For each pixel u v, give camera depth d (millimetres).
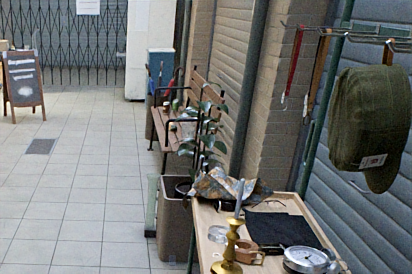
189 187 2680
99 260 2687
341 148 881
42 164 4243
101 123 5637
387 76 795
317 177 2102
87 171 4071
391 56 805
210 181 1488
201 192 1519
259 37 2301
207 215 1484
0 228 3062
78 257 2718
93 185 3765
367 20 1718
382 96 788
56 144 4825
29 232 3009
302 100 2194
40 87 5634
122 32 9703
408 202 1435
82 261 2677
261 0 2222
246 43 3361
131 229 3048
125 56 6867
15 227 3075
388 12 1571
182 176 2809
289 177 2374
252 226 1402
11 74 5465
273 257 1243
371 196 1643
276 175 2389
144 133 5217
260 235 1349
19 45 9971
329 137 944
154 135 4906
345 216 1824
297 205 1549
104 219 3186
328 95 1412
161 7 6140
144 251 2782
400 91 783
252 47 2331
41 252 2772
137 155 4492
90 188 3711
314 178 2122
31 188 3707
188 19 4778
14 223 3130
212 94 3332
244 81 2424
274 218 1453
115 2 9439
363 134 808
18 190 3668
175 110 4281
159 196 2772
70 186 3746
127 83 6655
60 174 4002
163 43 6358
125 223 3129
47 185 3767
